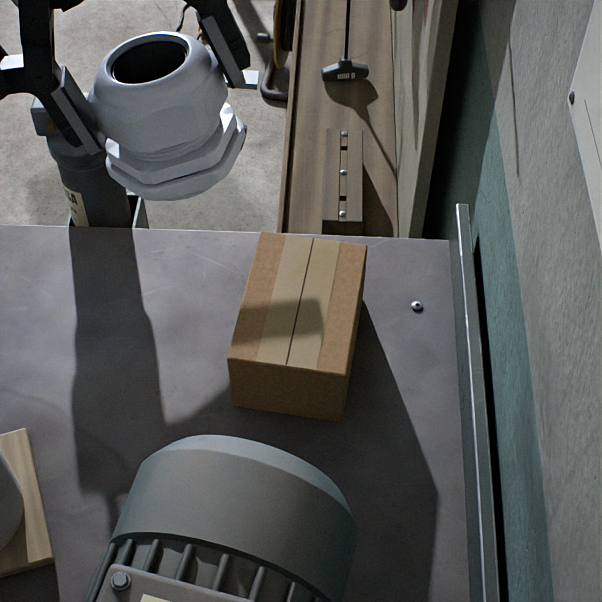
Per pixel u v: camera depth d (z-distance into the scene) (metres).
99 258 0.812
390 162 1.227
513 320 0.619
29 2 0.337
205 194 2.104
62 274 0.800
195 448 0.520
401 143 1.160
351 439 0.701
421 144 0.908
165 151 0.392
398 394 0.726
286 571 0.483
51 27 0.359
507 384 0.630
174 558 0.479
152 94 0.367
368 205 1.178
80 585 0.627
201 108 0.377
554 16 0.520
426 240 0.826
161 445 0.697
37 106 0.769
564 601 0.450
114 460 0.688
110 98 0.373
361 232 1.102
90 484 0.676
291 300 0.695
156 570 0.477
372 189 1.196
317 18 1.433
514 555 0.575
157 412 0.715
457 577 0.632
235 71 0.381
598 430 0.414
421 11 0.939
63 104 0.376
